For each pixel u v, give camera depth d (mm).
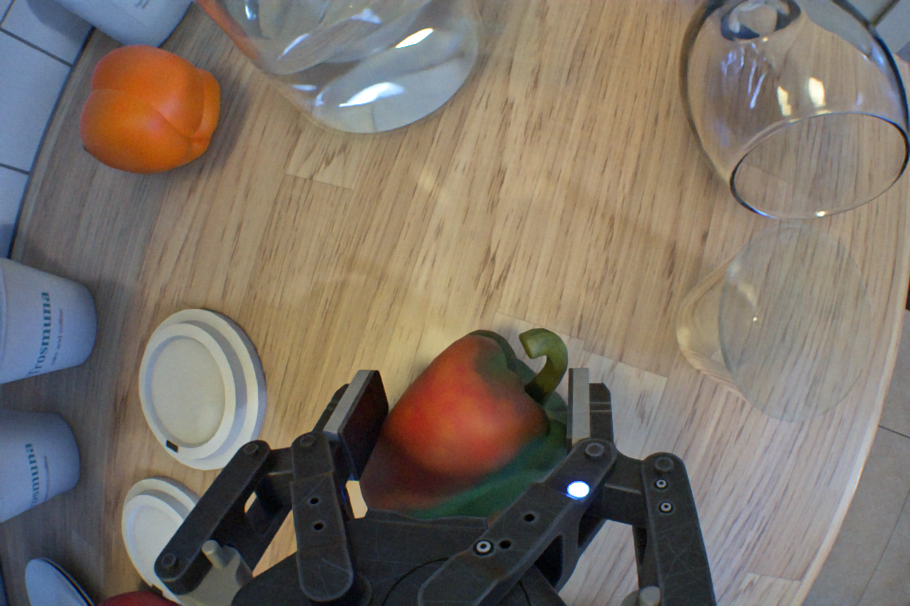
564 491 119
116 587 272
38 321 216
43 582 271
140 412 266
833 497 197
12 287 196
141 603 224
